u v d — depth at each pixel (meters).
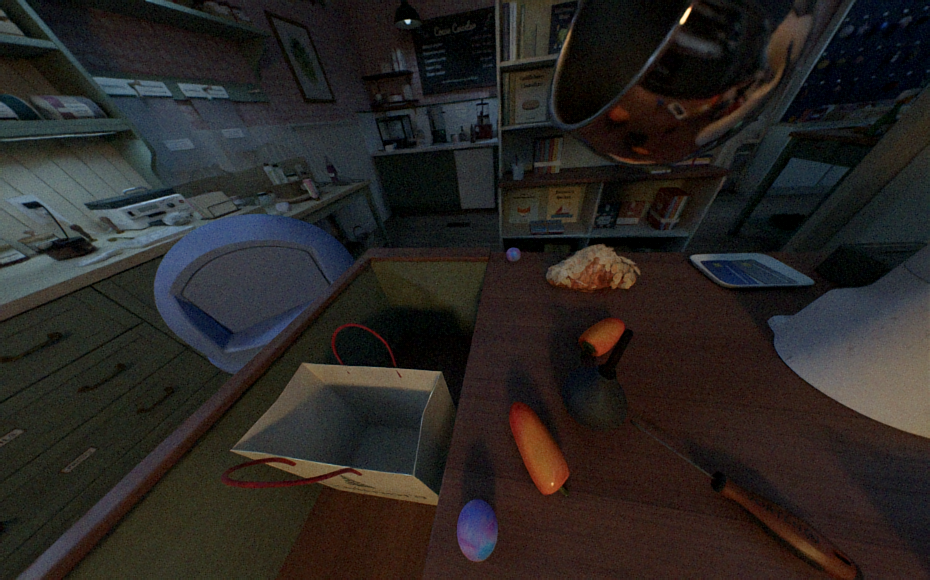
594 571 0.176
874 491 0.196
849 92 2.453
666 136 0.107
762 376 0.280
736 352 0.308
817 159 1.585
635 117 0.102
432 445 0.329
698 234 2.297
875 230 1.377
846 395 0.245
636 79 0.088
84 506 0.773
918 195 1.232
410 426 0.544
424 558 0.390
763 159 2.759
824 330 0.264
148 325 0.895
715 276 0.428
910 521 0.181
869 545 0.174
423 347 0.750
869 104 2.417
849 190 1.394
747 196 2.949
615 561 0.179
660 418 0.254
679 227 1.527
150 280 0.900
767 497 0.199
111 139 1.105
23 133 0.826
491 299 0.441
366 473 0.270
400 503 0.449
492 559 0.185
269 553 0.377
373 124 3.143
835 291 0.273
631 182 1.568
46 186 0.976
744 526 0.187
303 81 2.117
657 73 0.087
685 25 0.077
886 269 0.338
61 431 0.727
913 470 0.204
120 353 0.836
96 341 0.784
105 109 1.013
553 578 0.175
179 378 0.985
